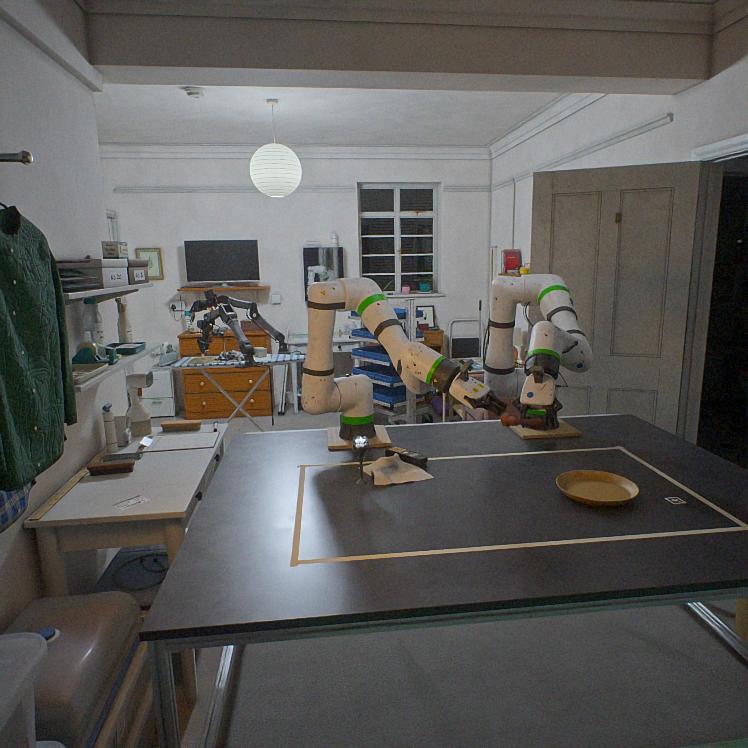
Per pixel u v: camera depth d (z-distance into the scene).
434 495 1.720
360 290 2.029
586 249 2.965
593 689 1.975
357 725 1.841
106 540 1.802
